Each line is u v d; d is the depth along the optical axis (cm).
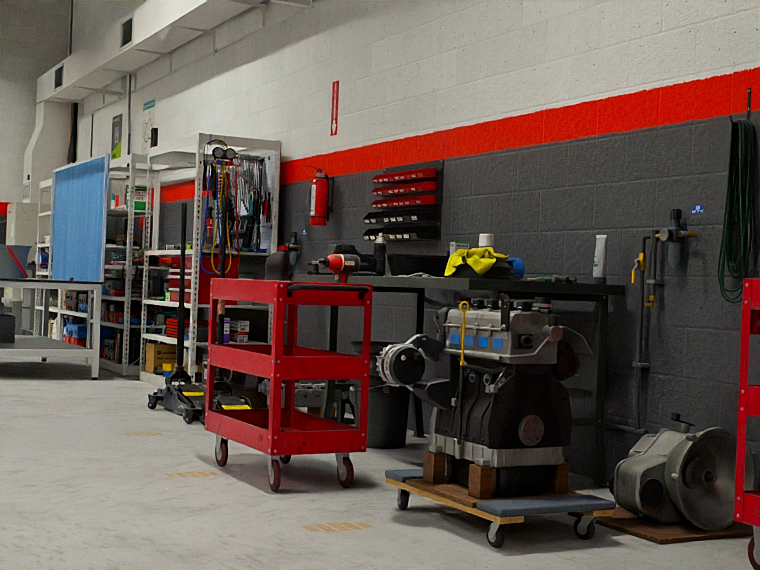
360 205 711.0
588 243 509.4
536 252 544.2
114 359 971.3
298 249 789.7
